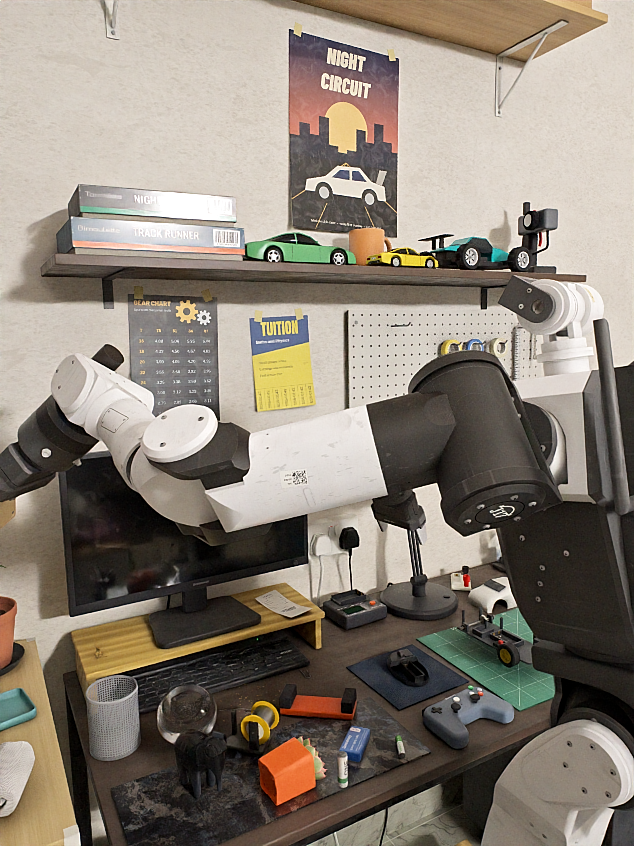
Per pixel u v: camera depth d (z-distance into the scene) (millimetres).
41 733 903
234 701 1144
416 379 603
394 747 1003
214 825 851
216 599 1355
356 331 1503
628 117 1916
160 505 635
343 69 1431
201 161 1299
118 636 1222
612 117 1882
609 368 570
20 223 1151
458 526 576
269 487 572
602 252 1928
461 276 1387
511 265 1493
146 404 841
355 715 1089
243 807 882
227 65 1303
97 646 1184
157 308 1288
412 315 1578
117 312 1251
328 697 1125
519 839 810
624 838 1360
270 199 1382
